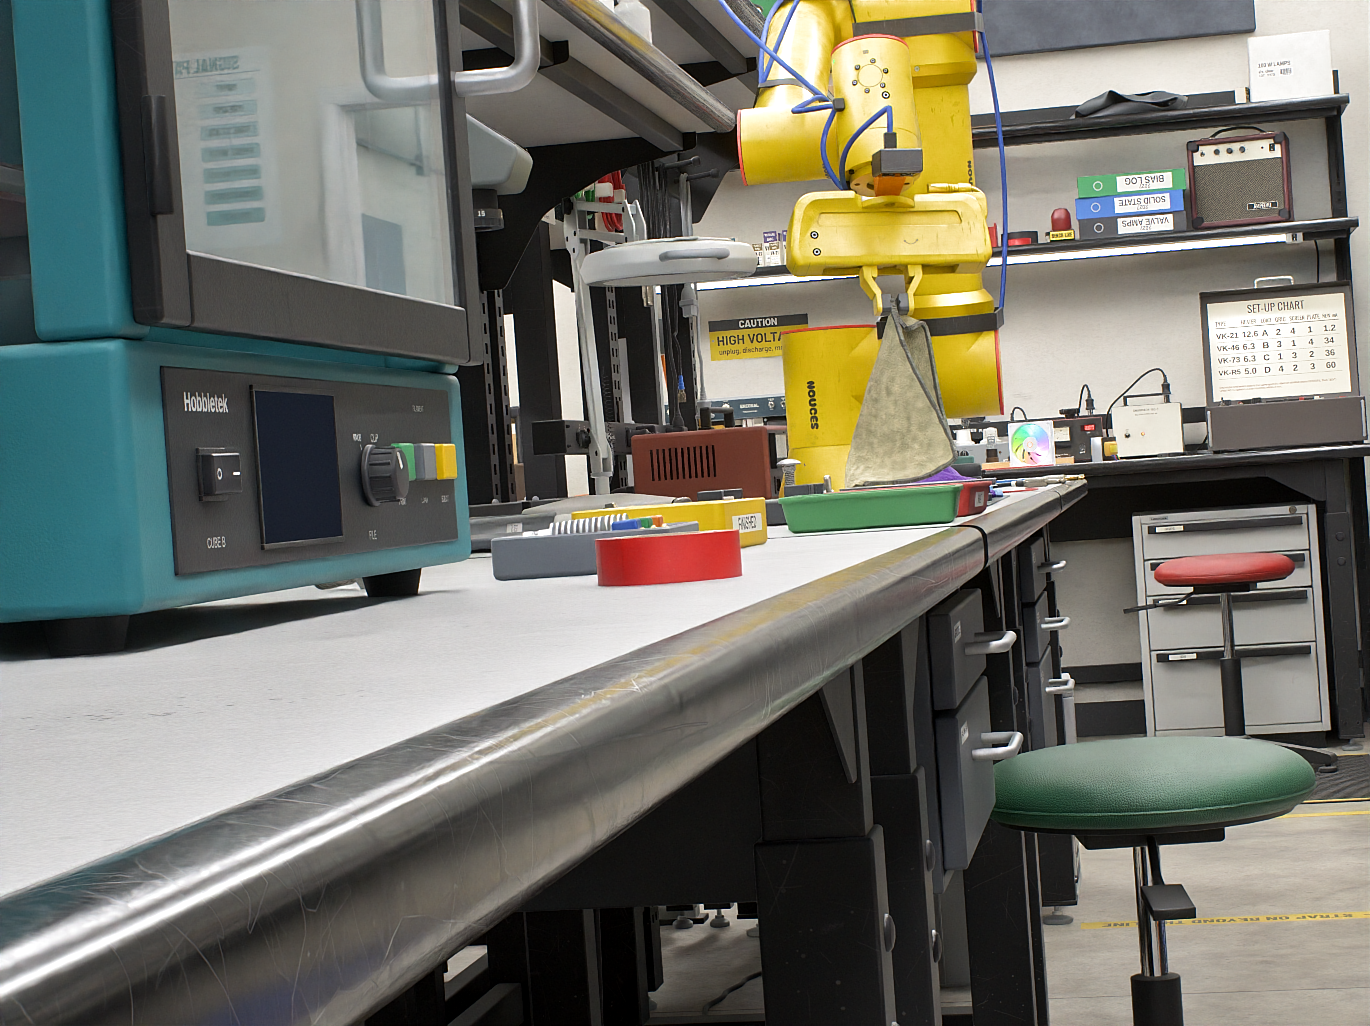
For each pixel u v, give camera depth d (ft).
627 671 1.920
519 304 13.221
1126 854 17.889
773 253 24.908
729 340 26.081
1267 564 21.332
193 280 2.686
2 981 0.823
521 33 3.780
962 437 24.857
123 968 0.897
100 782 1.336
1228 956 14.063
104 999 0.874
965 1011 11.331
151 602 2.626
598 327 13.590
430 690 1.824
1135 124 24.387
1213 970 13.715
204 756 1.440
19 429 2.608
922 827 6.154
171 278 2.625
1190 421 25.003
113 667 2.402
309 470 3.124
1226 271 25.259
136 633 3.106
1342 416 22.799
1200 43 25.253
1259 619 23.199
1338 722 22.988
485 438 10.950
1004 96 25.580
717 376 26.121
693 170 16.082
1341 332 24.088
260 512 2.941
